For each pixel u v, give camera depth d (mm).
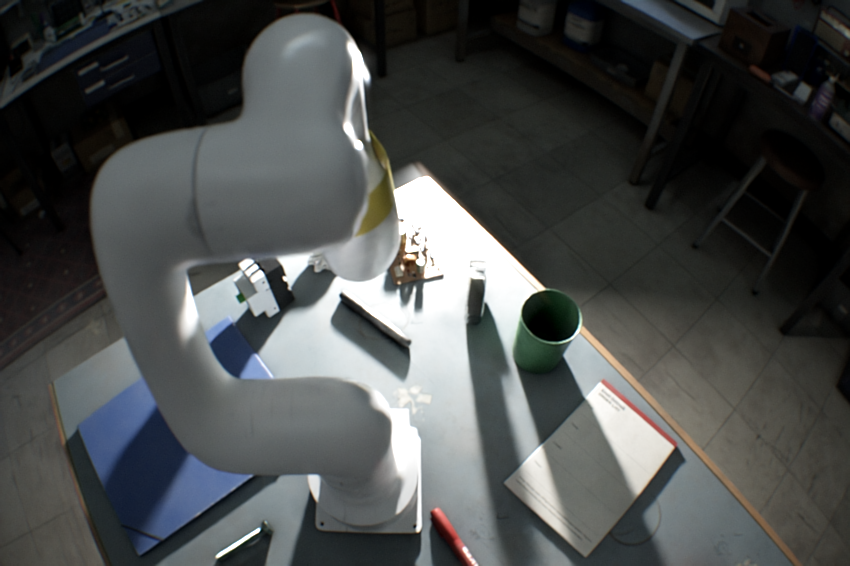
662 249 1821
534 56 2717
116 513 494
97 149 1981
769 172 1938
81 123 1986
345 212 242
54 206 1889
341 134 240
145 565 464
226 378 351
